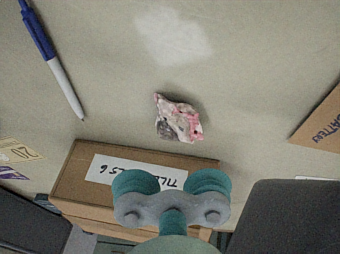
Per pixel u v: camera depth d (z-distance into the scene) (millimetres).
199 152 326
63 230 749
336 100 211
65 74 252
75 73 251
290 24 172
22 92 294
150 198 163
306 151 282
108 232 400
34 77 268
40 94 291
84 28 206
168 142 321
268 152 297
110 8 188
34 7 199
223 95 237
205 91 237
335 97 209
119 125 311
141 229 341
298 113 237
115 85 254
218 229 583
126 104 275
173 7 178
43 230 697
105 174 325
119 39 208
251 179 358
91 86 262
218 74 218
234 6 169
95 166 331
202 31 188
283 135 267
